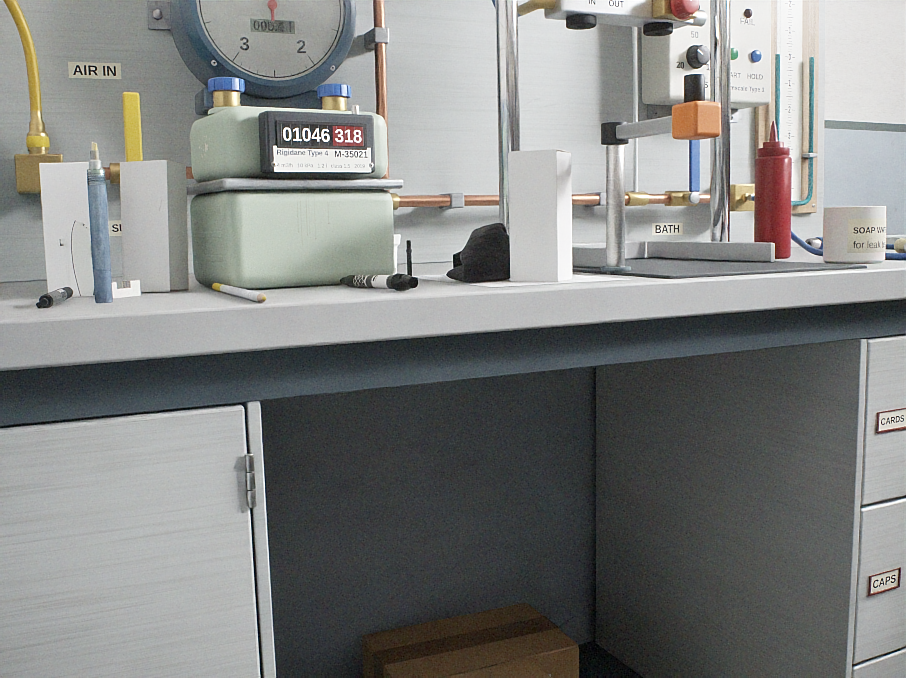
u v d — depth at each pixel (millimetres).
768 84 1626
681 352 996
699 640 1436
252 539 822
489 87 1484
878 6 1919
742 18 1587
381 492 1548
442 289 881
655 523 1525
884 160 1971
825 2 1854
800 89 1748
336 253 970
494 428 1627
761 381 1271
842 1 1874
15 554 727
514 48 1168
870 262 1173
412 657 1358
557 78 1535
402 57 1416
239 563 807
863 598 1158
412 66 1425
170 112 1280
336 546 1524
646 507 1546
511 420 1640
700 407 1397
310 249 953
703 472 1401
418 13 1420
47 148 1176
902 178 2000
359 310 799
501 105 1178
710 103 899
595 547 1747
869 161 1951
